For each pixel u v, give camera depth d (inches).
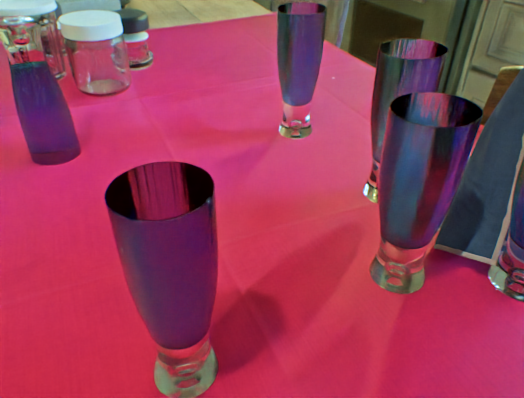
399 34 78.05
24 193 19.40
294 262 15.76
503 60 55.41
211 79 29.54
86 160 21.51
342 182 19.72
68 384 12.31
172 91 28.03
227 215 17.96
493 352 12.93
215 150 22.15
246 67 31.18
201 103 26.59
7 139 23.18
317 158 21.38
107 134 23.59
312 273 15.33
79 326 13.78
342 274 15.28
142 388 12.13
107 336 13.46
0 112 25.65
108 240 16.88
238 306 14.23
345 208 18.22
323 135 23.20
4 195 19.30
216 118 24.98
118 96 27.45
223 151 22.06
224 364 12.62
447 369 12.49
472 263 15.67
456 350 12.96
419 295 14.54
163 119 24.95
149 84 28.93
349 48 77.59
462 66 61.31
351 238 16.75
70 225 17.63
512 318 13.85
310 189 19.33
